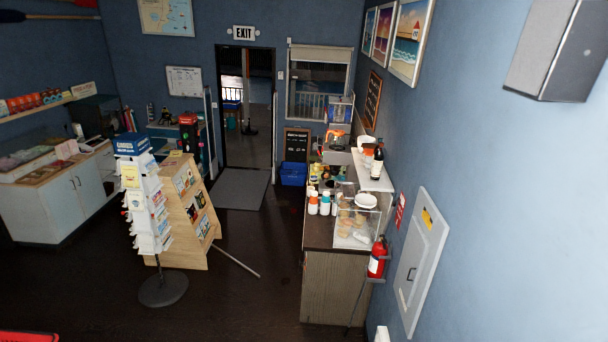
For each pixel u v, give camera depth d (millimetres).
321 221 2650
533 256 784
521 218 838
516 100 894
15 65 3253
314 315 2698
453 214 1227
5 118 2977
